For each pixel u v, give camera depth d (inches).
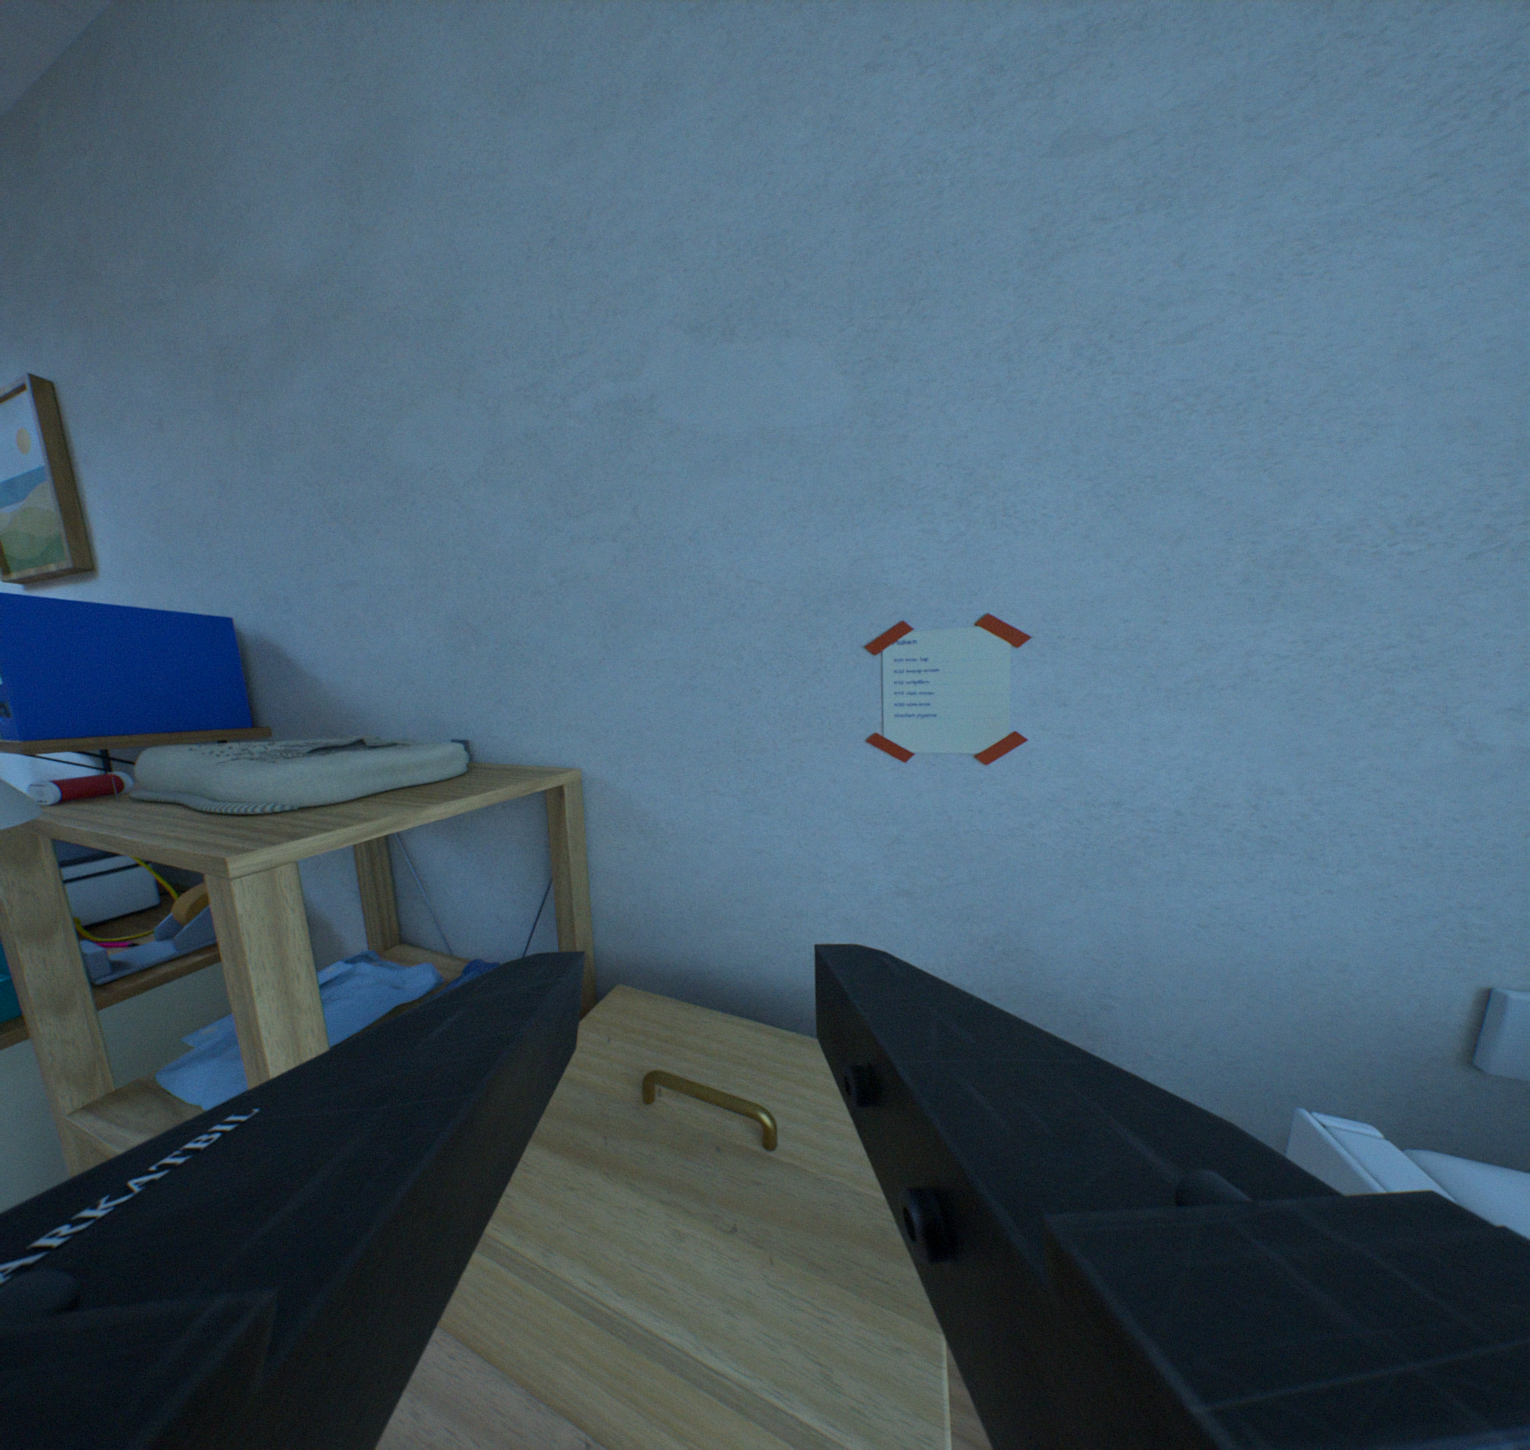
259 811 12.81
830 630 16.24
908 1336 8.39
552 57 16.47
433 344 20.04
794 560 16.29
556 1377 9.90
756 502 16.43
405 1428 9.94
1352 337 11.10
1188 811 13.58
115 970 23.58
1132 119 11.80
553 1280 9.43
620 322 17.10
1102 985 15.04
